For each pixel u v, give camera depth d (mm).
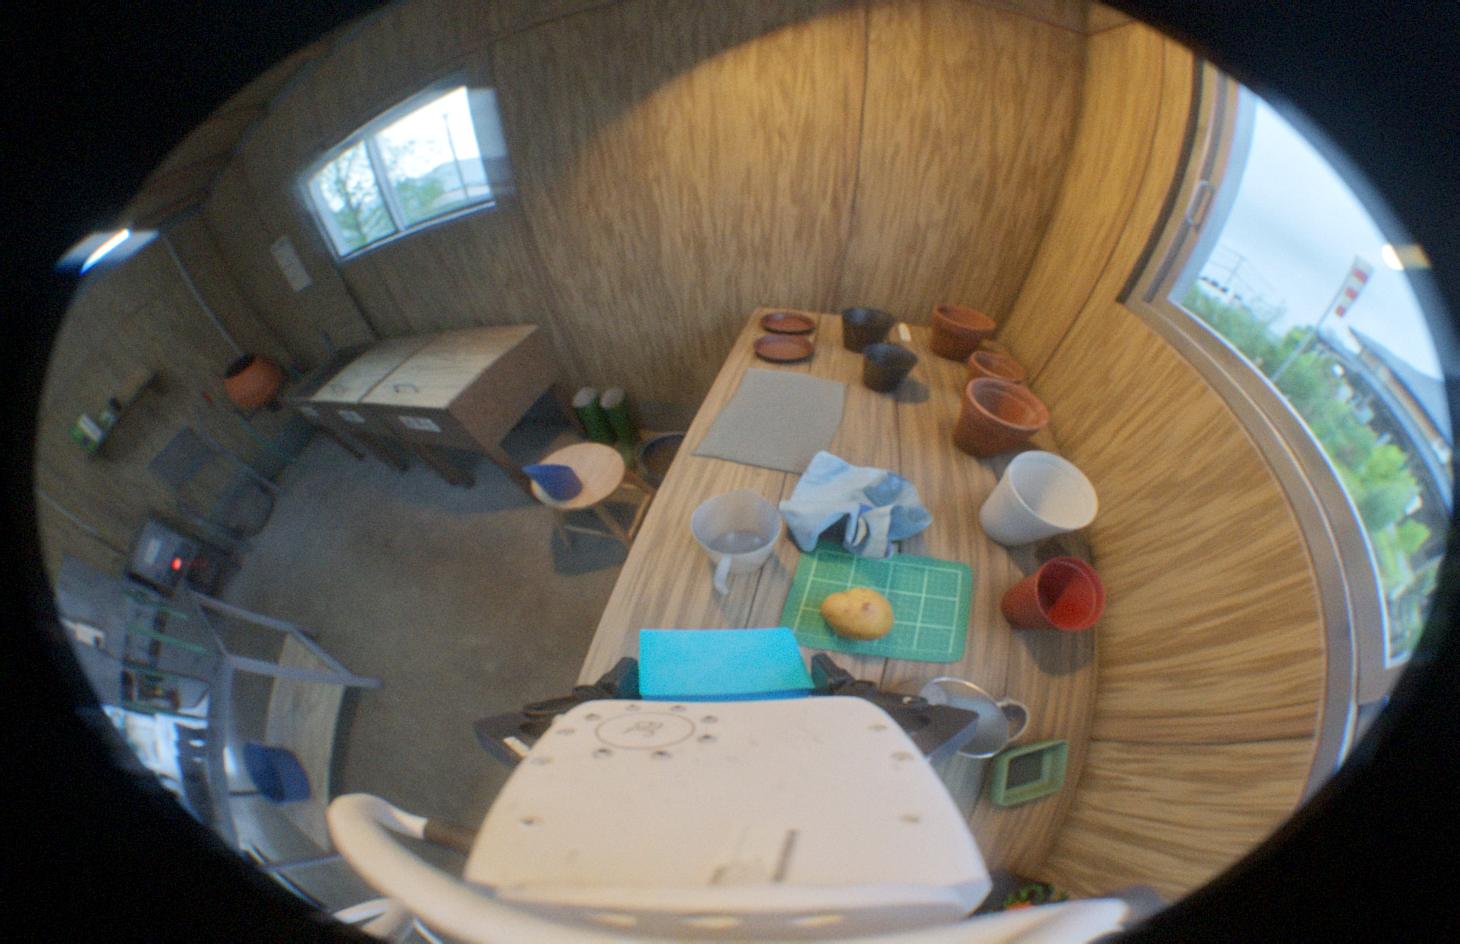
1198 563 247
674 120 492
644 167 636
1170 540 307
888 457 610
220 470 1129
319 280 895
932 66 233
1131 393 418
